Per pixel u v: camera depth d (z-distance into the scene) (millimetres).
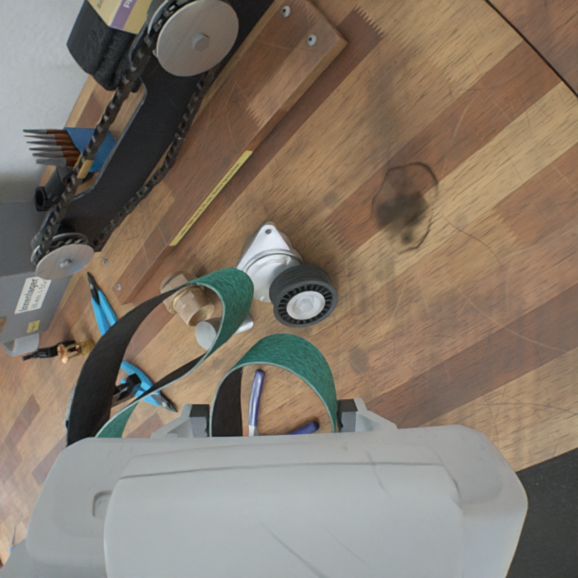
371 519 67
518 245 312
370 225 377
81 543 133
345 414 233
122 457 179
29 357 674
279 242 371
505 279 322
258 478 70
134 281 554
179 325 547
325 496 68
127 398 611
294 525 66
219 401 242
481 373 346
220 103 421
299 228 419
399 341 383
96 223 519
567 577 1097
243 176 445
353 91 360
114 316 622
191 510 66
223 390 242
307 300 383
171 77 381
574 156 278
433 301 358
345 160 378
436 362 367
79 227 505
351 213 385
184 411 233
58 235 457
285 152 411
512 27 287
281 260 376
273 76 381
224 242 477
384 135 353
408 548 67
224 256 481
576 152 276
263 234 361
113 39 434
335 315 415
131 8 394
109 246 572
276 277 384
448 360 360
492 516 133
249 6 354
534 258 307
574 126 273
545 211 296
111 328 237
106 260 580
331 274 409
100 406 296
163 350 577
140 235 530
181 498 68
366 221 379
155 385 267
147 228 519
